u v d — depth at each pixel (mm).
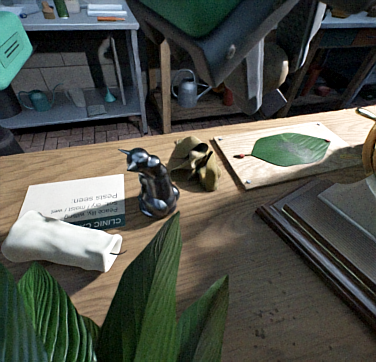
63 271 248
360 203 251
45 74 1881
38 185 330
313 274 261
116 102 1891
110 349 85
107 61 1950
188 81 1950
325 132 464
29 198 313
